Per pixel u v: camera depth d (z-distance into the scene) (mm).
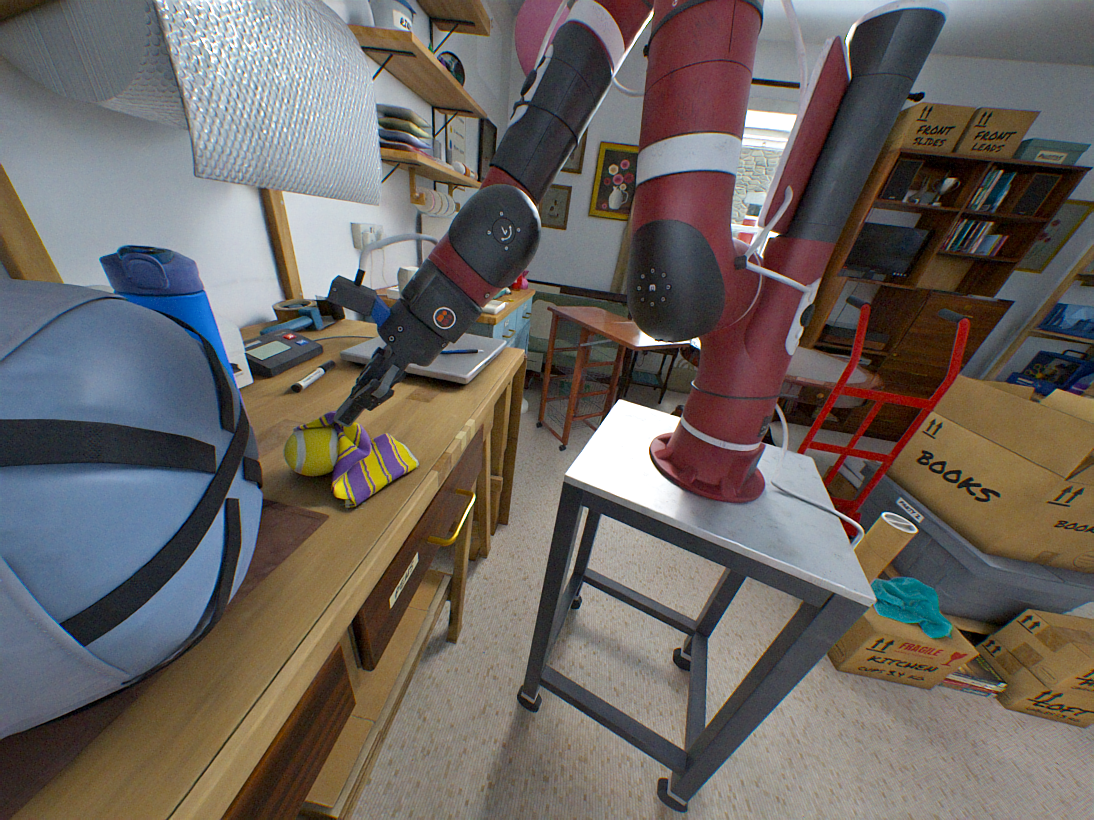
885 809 889
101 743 220
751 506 566
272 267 967
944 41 2074
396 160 1222
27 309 167
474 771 848
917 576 1358
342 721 354
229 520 244
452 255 366
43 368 156
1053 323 2229
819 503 586
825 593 461
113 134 624
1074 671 1020
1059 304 2212
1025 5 1754
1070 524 1082
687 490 582
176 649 221
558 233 2968
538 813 802
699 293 382
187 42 433
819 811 869
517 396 1251
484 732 915
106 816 196
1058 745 1073
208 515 221
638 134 2587
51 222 573
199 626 230
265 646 276
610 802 833
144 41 413
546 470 1948
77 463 157
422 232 1654
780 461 627
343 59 669
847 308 2895
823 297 2607
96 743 219
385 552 375
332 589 322
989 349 2877
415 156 1150
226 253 843
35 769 207
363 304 368
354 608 333
